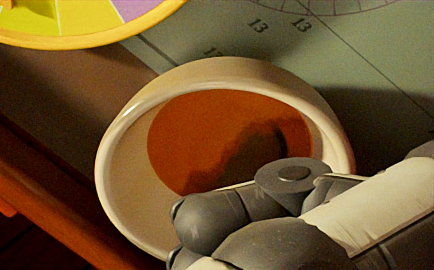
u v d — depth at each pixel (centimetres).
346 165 27.3
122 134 27.2
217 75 26.2
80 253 32.9
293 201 24.2
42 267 141.2
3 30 30.3
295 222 18.1
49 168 33.4
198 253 24.8
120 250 33.0
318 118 26.5
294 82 27.4
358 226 18.0
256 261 17.3
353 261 17.7
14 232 138.5
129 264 33.1
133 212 29.1
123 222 28.5
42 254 140.1
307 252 17.3
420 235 18.2
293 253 17.3
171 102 29.4
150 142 30.1
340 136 26.9
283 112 29.5
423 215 18.3
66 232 32.5
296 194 24.1
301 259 17.2
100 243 32.7
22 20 30.2
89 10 29.9
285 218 18.5
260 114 29.6
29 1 29.8
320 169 25.0
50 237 138.5
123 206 28.7
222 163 30.5
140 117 27.8
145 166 30.2
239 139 30.1
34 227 138.2
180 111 29.6
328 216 18.3
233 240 18.1
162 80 27.4
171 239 29.5
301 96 26.4
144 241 28.8
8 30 30.4
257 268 17.2
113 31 30.1
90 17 30.0
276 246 17.4
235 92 29.2
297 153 30.1
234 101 29.4
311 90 27.8
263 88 26.1
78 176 34.6
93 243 32.7
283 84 26.5
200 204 24.3
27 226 137.9
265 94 26.3
